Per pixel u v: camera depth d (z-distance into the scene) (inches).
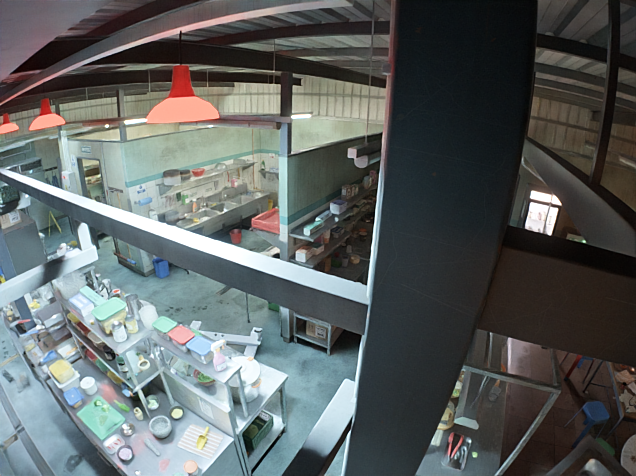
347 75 171.09
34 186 41.25
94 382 89.93
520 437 113.54
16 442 86.75
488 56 10.01
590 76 76.91
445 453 78.11
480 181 11.81
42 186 41.01
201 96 319.41
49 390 100.93
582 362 144.16
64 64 41.43
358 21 69.95
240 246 274.06
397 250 14.52
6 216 102.13
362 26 70.04
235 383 91.03
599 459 67.66
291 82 119.94
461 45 10.29
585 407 104.38
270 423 116.65
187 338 84.24
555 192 41.84
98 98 301.33
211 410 83.01
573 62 69.41
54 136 258.73
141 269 219.10
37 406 107.64
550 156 48.82
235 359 99.55
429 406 16.88
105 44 34.64
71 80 106.40
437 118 11.73
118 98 169.48
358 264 180.65
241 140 281.97
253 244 278.67
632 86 70.29
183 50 77.88
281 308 162.04
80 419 78.73
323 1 21.64
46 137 278.86
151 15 48.21
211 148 252.08
